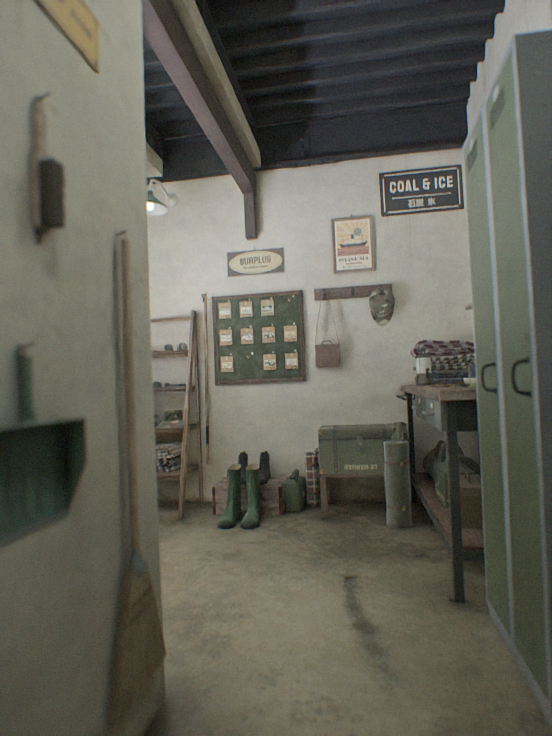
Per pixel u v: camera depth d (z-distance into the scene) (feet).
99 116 3.700
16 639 2.554
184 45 6.856
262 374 11.634
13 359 2.650
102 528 3.479
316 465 10.983
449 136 11.009
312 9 7.907
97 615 3.349
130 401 3.804
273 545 8.460
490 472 5.228
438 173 11.058
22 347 2.686
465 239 10.947
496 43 8.560
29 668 2.638
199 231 12.037
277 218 11.703
